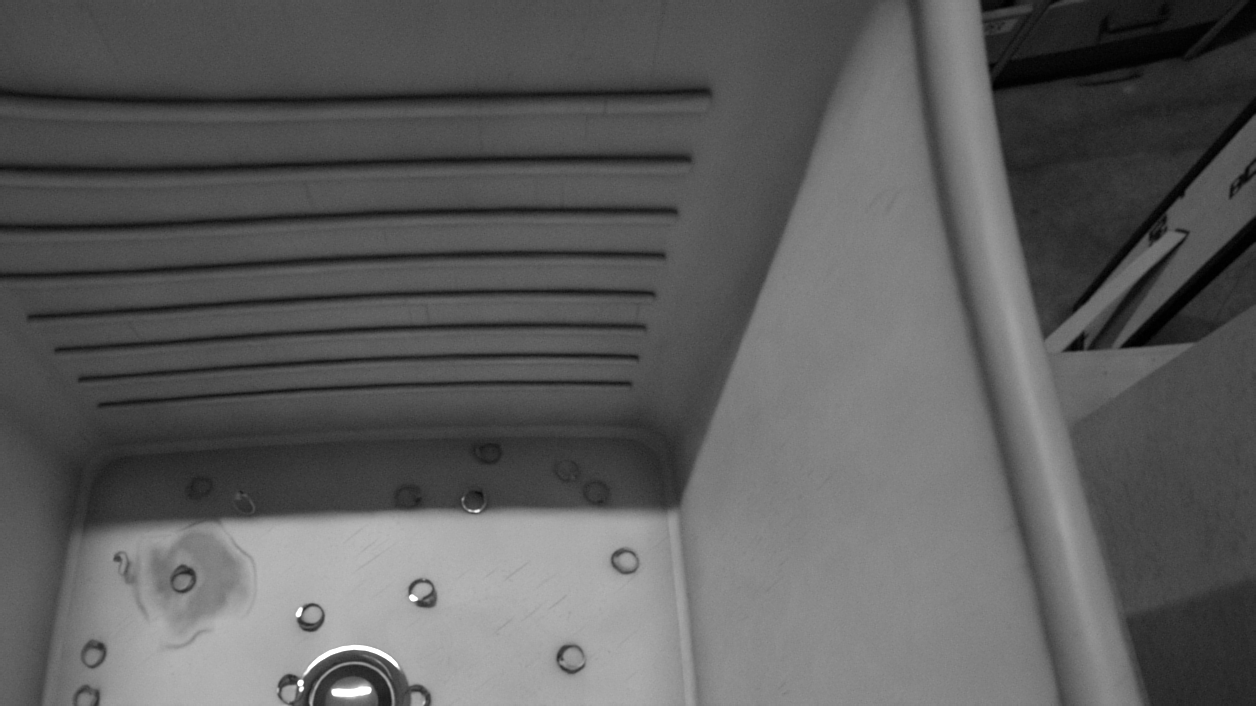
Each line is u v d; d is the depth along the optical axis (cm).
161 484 52.2
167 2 25.8
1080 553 17.0
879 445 25.5
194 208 33.4
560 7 25.8
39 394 45.5
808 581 31.6
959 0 21.9
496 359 44.7
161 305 39.4
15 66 28.0
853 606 27.8
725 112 29.4
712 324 40.5
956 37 21.7
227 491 51.9
